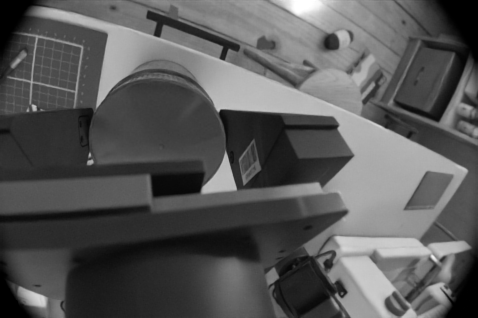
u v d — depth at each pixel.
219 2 0.861
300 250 0.369
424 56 1.079
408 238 0.601
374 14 1.044
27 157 0.063
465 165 1.035
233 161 0.139
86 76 0.231
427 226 0.640
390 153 0.425
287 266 0.363
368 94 1.258
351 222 0.495
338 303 0.270
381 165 0.433
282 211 0.056
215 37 0.321
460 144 1.075
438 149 1.187
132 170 0.053
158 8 0.815
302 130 0.083
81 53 0.219
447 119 0.946
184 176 0.058
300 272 0.319
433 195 0.553
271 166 0.092
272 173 0.092
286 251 0.090
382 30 1.097
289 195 0.066
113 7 0.769
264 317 0.052
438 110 1.064
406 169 0.465
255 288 0.056
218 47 0.943
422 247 0.579
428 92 1.044
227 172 0.342
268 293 0.062
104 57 0.230
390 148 0.418
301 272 0.318
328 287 0.294
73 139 0.104
